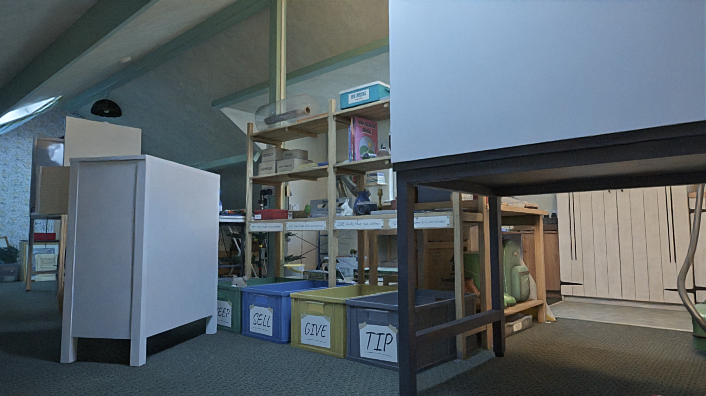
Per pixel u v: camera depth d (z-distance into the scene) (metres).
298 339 2.351
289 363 2.070
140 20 3.024
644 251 3.579
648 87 1.138
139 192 2.099
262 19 4.059
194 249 2.508
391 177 6.121
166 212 2.256
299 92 5.059
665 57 1.118
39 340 2.569
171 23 3.614
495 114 1.400
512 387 1.724
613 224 3.734
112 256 2.102
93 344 2.464
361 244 2.904
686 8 1.096
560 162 1.280
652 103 1.130
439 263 3.107
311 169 2.861
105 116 6.378
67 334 2.102
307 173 3.016
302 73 4.389
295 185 6.401
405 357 1.578
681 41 1.099
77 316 2.107
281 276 3.571
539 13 1.330
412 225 1.634
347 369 1.971
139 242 2.078
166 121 6.297
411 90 1.613
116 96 6.211
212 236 2.712
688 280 3.383
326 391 1.692
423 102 1.576
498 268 2.187
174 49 4.736
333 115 2.769
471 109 1.454
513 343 2.429
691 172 1.717
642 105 1.144
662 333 2.653
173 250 2.309
